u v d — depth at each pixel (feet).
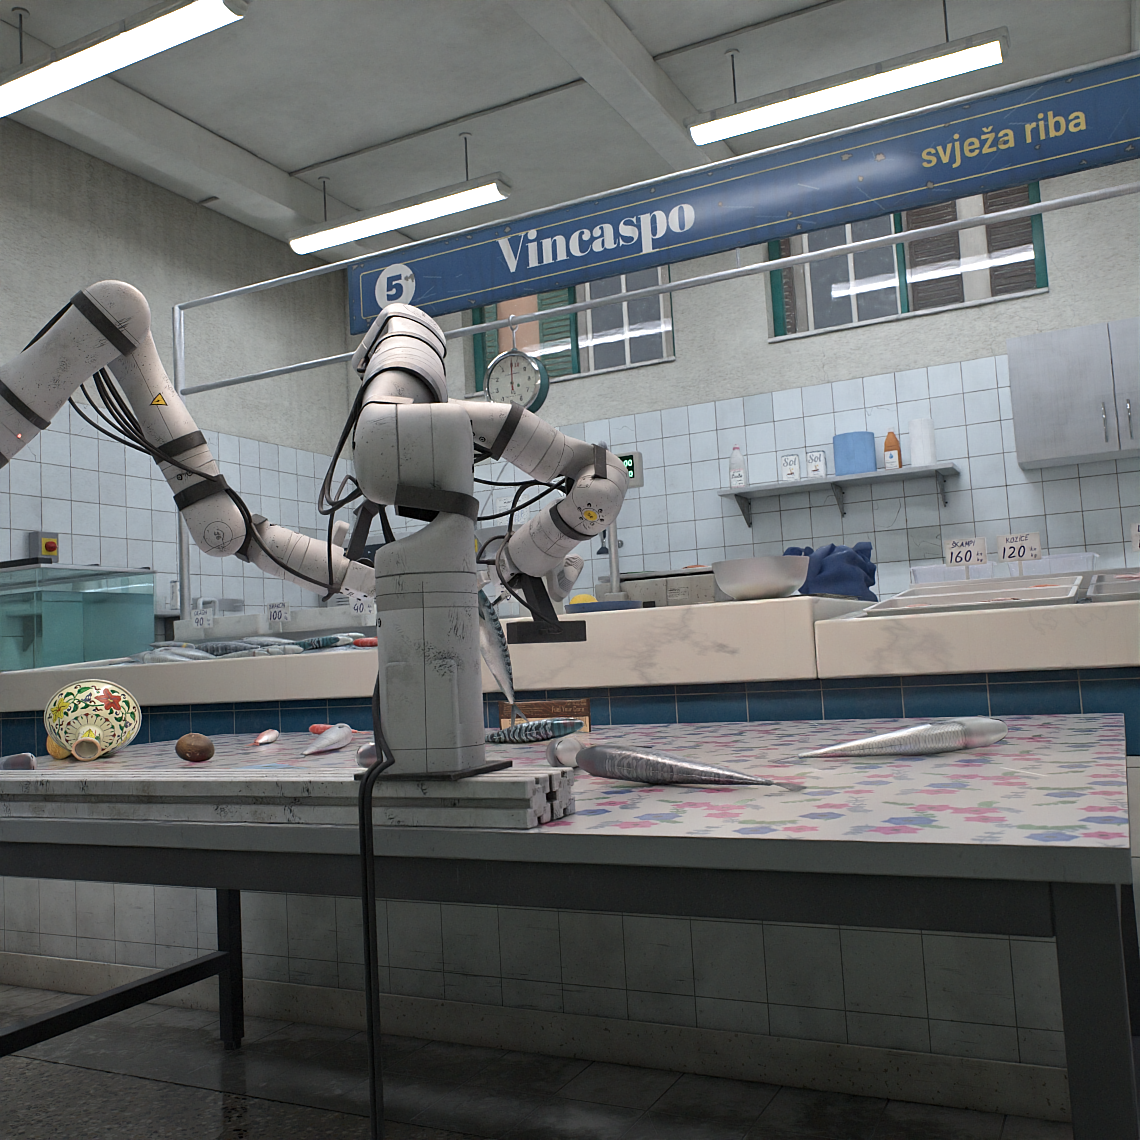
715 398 18.499
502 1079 7.254
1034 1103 6.234
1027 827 2.555
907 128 9.401
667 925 7.315
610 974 7.485
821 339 17.721
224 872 3.390
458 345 20.912
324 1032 8.389
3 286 15.332
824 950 6.837
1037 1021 6.271
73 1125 6.906
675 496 18.723
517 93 15.751
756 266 9.961
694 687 7.301
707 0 13.744
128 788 3.600
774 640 6.975
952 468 16.091
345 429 4.087
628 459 9.517
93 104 14.415
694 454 18.602
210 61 14.493
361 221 17.510
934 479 16.798
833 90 14.119
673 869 2.737
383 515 3.832
